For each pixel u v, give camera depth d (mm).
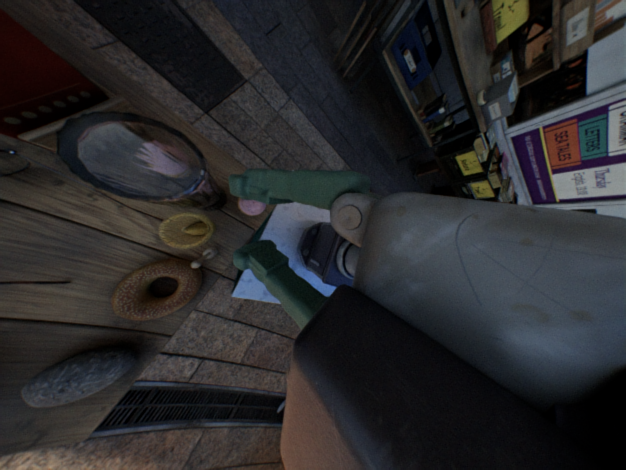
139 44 825
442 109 1350
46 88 194
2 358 219
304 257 537
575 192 2350
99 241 247
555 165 2186
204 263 304
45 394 212
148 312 245
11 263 220
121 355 238
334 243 417
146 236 268
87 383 222
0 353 218
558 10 1073
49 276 230
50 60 185
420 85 1493
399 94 1379
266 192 80
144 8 849
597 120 1794
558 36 1127
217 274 315
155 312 248
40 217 228
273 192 78
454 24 985
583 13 1071
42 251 228
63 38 248
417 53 1387
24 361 224
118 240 255
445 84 1821
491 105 1195
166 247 279
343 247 396
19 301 222
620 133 1818
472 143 1435
